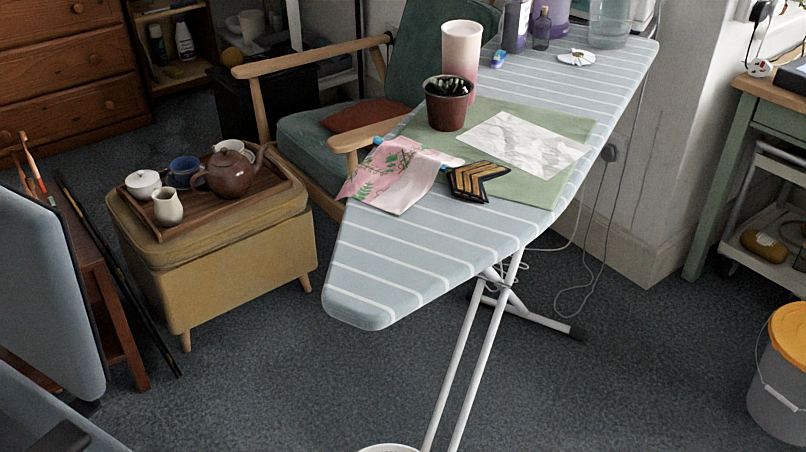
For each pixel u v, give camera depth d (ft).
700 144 6.497
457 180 3.757
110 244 8.026
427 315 7.069
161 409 6.141
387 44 9.318
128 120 10.051
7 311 3.893
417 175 3.805
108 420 6.050
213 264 6.211
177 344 6.764
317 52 7.749
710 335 6.831
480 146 4.116
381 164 3.950
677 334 6.843
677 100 6.213
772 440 5.858
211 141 9.913
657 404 6.161
